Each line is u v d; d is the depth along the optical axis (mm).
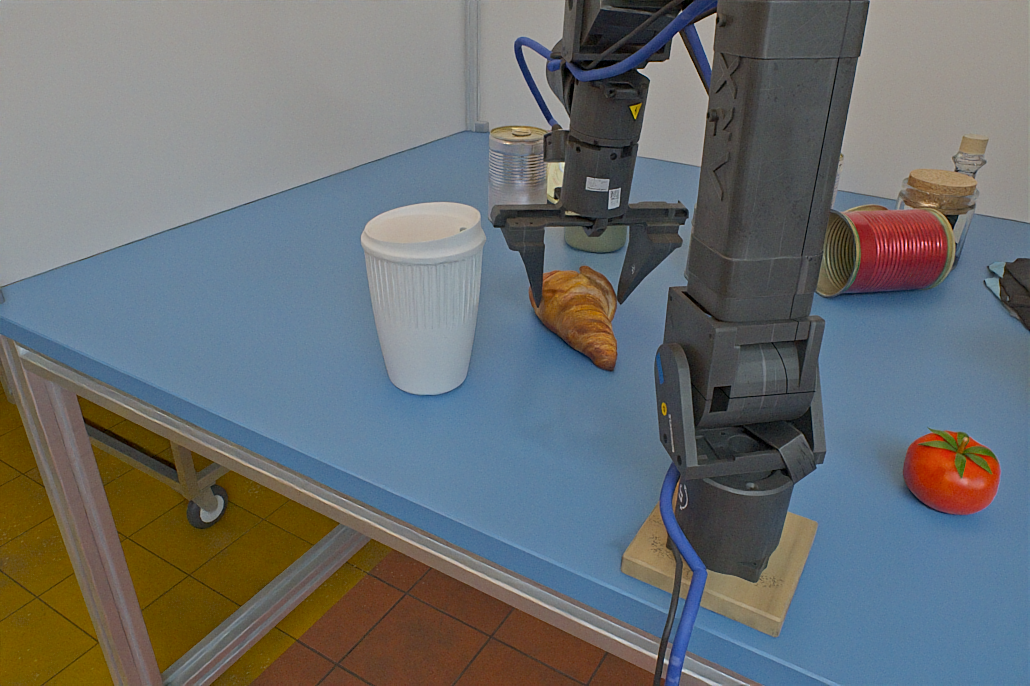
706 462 397
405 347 577
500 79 1344
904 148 1062
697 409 398
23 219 769
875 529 483
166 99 870
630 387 627
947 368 667
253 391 608
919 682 383
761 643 403
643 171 1191
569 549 462
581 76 561
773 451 403
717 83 358
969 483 472
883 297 796
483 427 572
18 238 769
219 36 907
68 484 833
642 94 564
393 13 1155
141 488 1780
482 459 538
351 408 590
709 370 380
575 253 883
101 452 1896
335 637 1422
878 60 1035
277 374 632
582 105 579
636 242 675
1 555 1580
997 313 769
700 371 391
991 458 484
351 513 560
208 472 1594
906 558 461
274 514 1714
